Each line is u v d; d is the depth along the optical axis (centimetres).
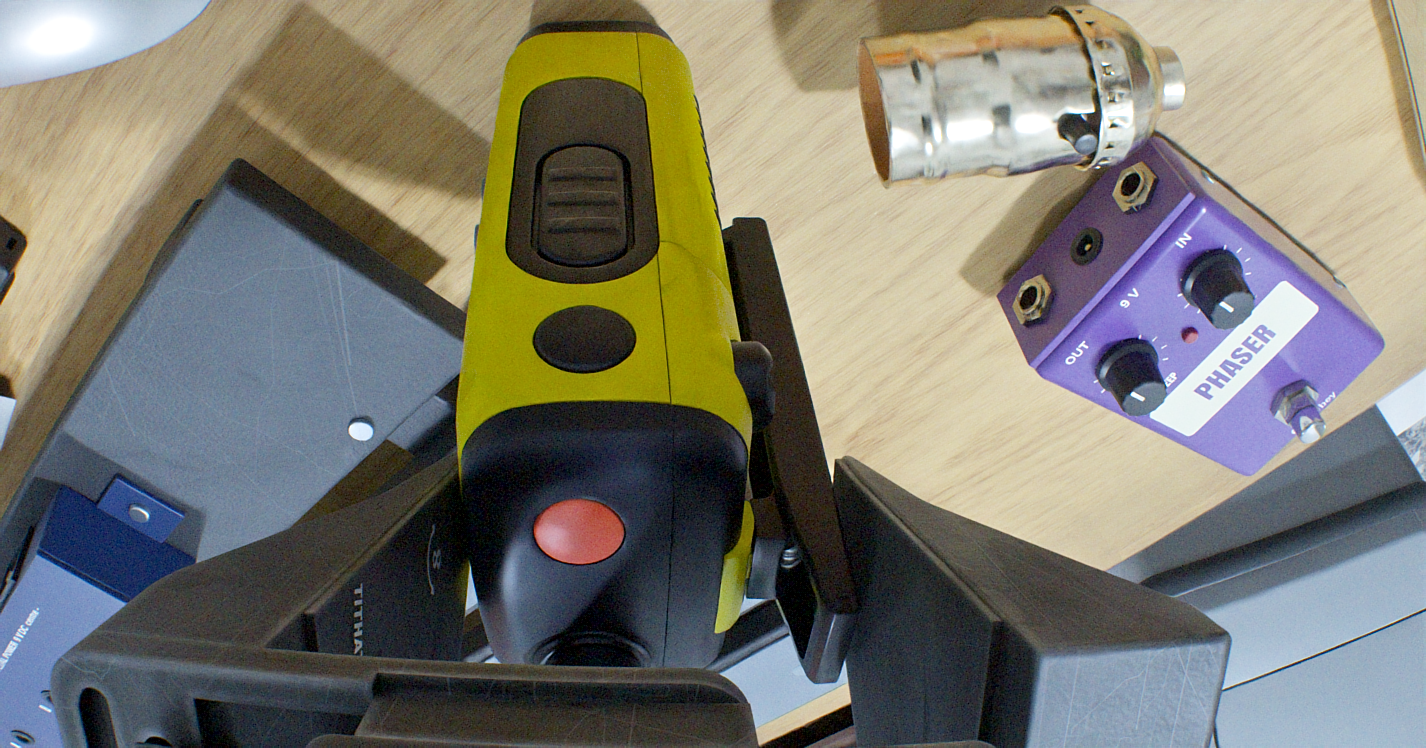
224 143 23.0
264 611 8.6
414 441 27.7
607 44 20.3
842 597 13.4
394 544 11.4
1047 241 27.4
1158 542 91.7
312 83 22.4
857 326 29.5
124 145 22.5
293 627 8.5
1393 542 83.1
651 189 16.2
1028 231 27.8
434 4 21.5
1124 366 25.7
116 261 24.8
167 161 23.1
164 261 21.4
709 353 13.6
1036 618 9.1
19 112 21.2
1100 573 10.4
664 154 17.1
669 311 14.1
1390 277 30.4
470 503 12.9
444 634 13.5
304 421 25.1
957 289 29.0
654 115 18.0
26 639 26.3
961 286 28.9
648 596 14.0
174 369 23.4
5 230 22.9
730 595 14.4
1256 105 25.4
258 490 26.6
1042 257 27.4
